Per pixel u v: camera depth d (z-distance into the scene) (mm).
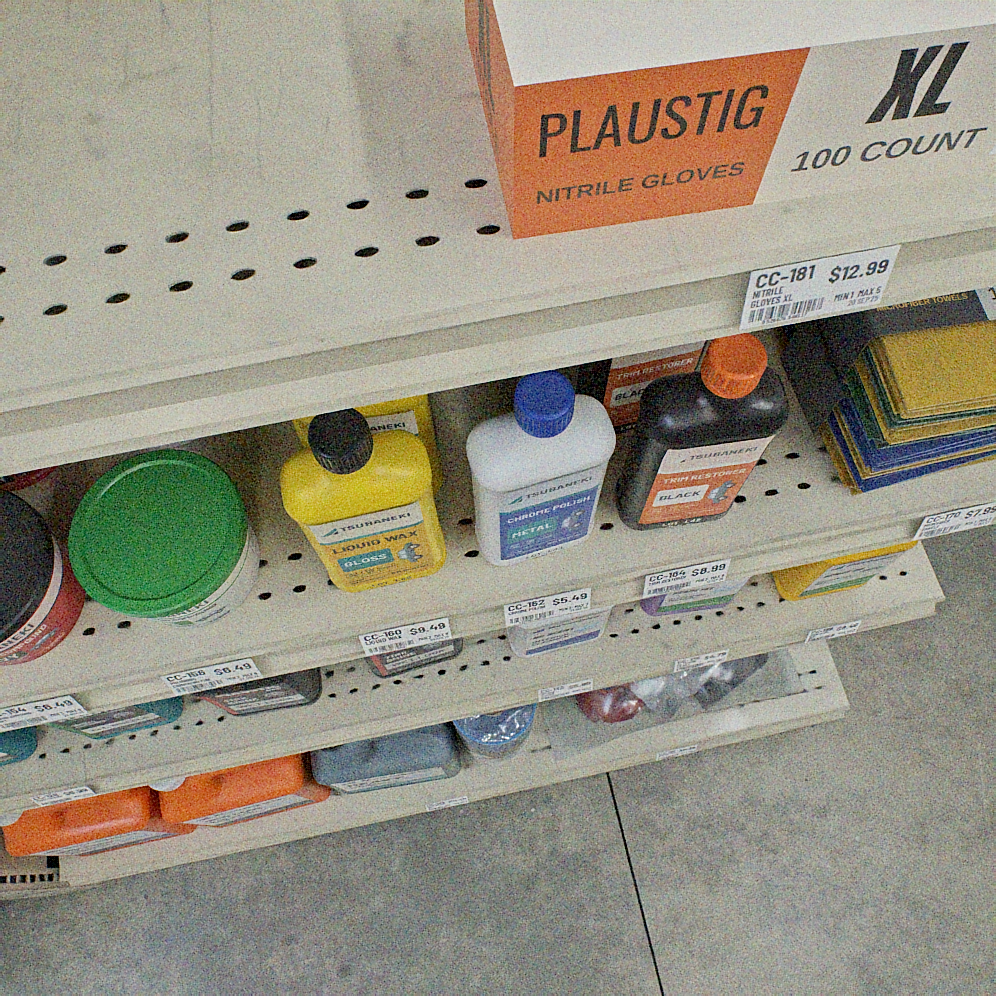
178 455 563
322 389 351
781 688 1307
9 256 346
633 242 341
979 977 1290
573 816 1397
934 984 1288
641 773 1420
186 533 543
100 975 1319
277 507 631
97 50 392
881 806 1391
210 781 1042
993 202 345
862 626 1004
